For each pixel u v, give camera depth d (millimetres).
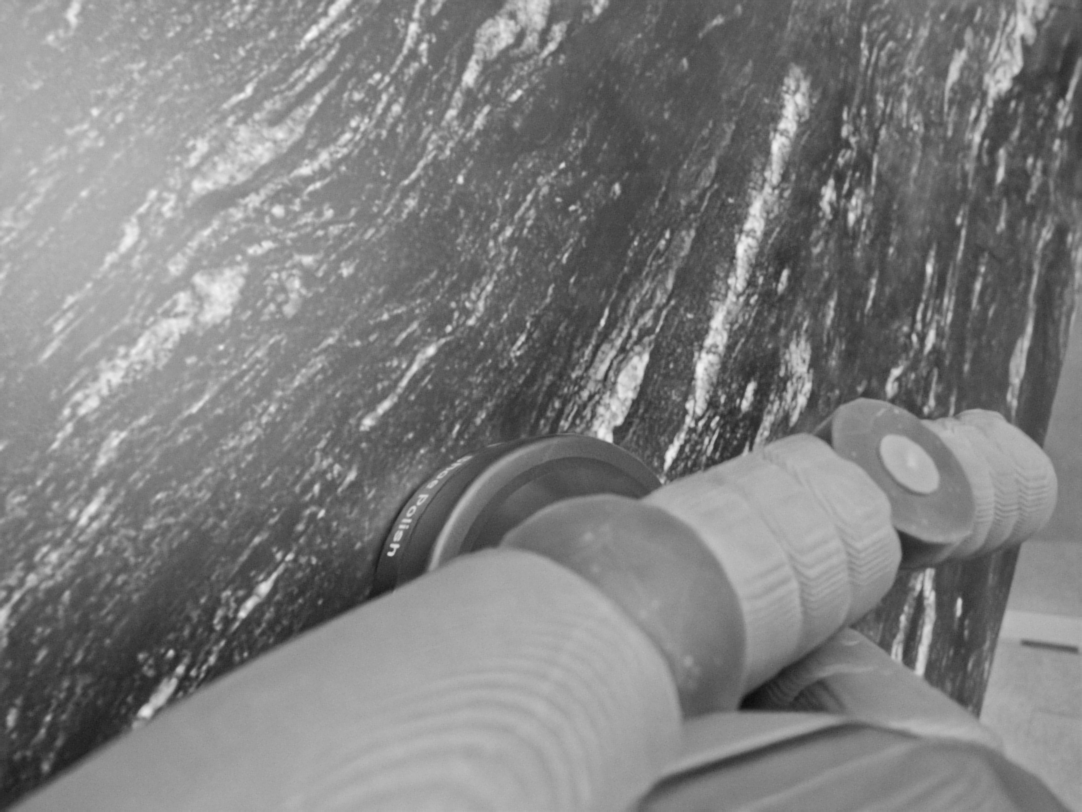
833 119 270
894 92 299
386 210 160
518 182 182
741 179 234
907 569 73
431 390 162
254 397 140
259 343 141
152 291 131
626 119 206
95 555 122
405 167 164
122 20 133
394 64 165
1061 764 1338
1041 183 381
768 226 240
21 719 114
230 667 133
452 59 174
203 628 131
